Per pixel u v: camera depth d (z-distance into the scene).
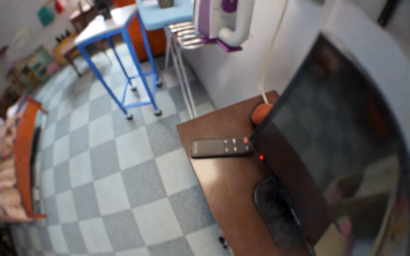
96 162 0.989
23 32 0.751
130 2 0.824
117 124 1.145
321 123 0.126
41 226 0.618
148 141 1.079
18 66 1.021
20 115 0.698
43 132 1.104
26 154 0.712
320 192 0.151
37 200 0.711
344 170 0.105
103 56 1.650
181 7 0.398
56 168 0.931
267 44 0.419
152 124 1.144
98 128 1.128
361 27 0.106
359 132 0.079
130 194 0.896
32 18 0.731
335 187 0.122
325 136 0.125
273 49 0.405
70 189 0.863
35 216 0.543
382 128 0.052
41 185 0.825
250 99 0.439
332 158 0.122
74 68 1.318
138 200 0.881
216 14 0.230
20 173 0.564
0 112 0.854
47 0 0.721
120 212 0.831
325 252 0.138
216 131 0.390
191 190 0.924
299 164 0.185
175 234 0.785
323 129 0.126
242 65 0.625
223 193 0.319
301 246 0.237
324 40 0.081
